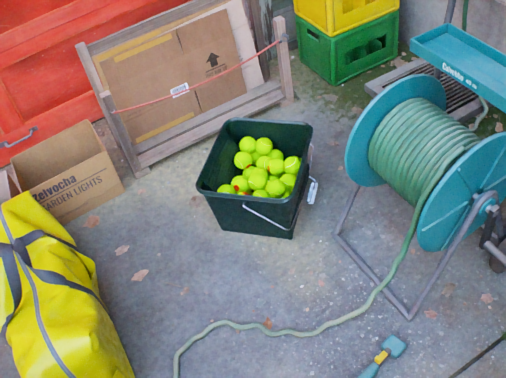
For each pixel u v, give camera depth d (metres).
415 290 1.633
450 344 1.489
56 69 2.223
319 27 2.242
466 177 1.263
